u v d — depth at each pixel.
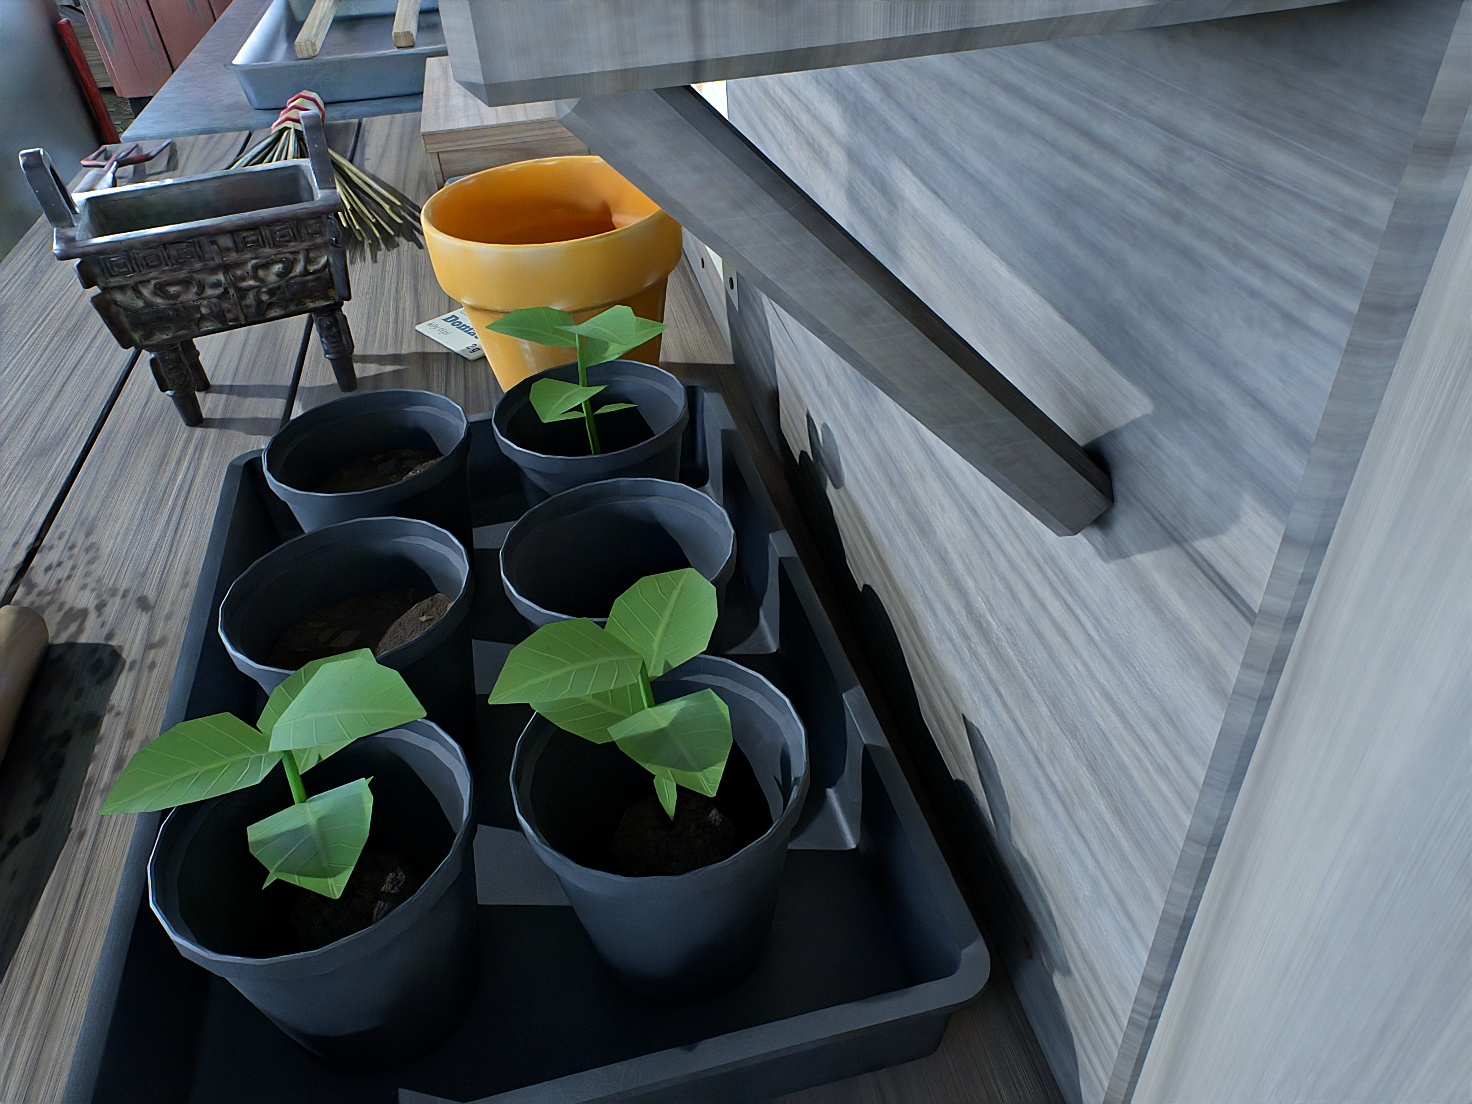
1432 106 0.133
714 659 0.352
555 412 0.450
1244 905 0.095
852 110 0.360
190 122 1.310
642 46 0.109
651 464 0.475
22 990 0.372
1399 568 0.070
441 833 0.358
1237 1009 0.097
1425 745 0.066
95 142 2.046
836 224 0.188
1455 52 0.129
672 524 0.443
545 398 0.458
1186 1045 0.110
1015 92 0.240
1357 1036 0.075
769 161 0.181
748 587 0.513
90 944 0.384
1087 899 0.276
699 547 0.438
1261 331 0.170
